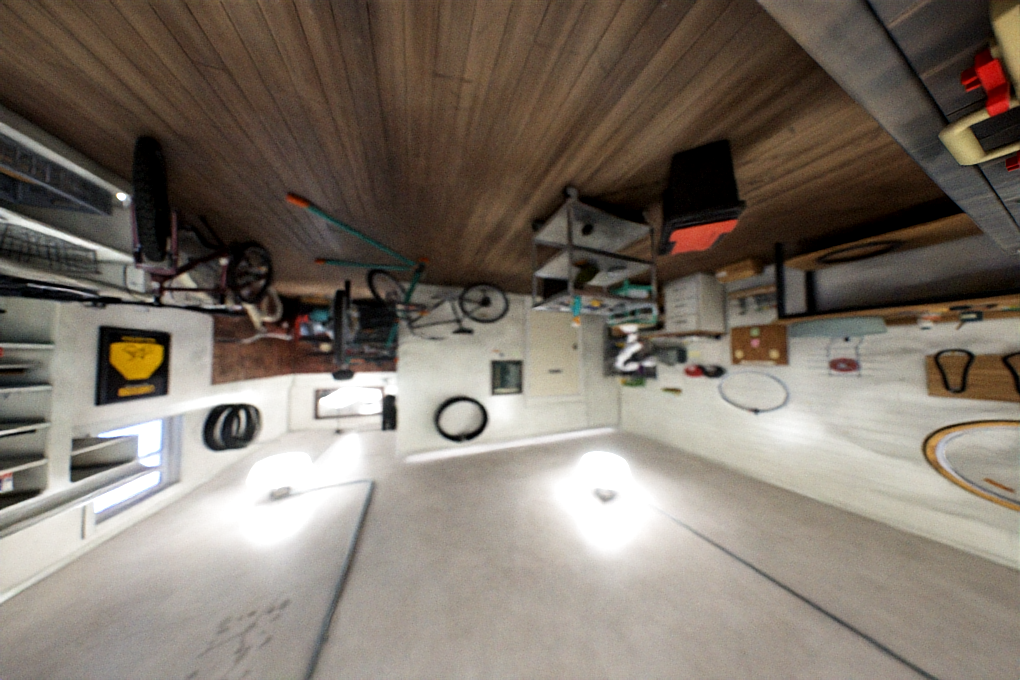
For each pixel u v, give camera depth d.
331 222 1.598
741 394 2.675
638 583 1.355
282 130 1.005
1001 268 1.495
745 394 2.642
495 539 1.685
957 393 1.604
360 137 1.037
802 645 1.062
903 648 1.051
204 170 1.218
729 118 0.957
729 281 2.522
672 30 0.700
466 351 3.264
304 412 4.241
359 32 0.703
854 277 1.995
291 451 3.283
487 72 0.802
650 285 3.159
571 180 1.290
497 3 0.646
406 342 2.775
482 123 0.976
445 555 1.549
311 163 1.175
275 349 3.600
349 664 0.998
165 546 1.626
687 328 2.758
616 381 4.244
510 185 1.327
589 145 1.078
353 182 1.303
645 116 0.948
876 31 0.212
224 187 1.339
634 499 2.159
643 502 2.114
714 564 1.479
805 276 2.203
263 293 2.223
